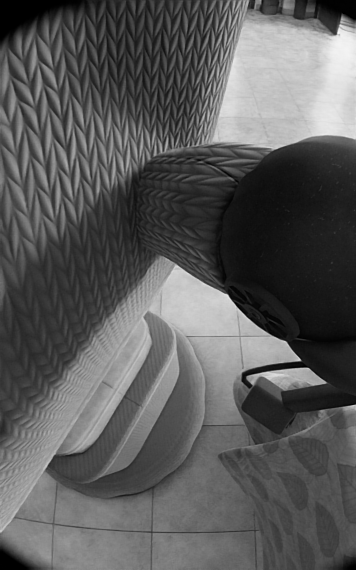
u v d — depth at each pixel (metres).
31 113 0.088
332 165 0.069
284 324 0.082
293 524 0.255
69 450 0.389
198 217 0.105
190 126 0.154
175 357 0.623
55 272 0.115
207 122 0.161
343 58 2.468
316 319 0.077
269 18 3.183
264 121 1.746
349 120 1.793
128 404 0.485
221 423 0.883
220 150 0.114
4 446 0.117
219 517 0.751
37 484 0.786
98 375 0.227
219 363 0.978
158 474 0.682
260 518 0.361
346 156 0.069
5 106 0.077
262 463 0.286
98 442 0.454
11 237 0.096
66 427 0.215
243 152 0.111
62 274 0.118
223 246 0.094
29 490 0.192
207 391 0.932
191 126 0.154
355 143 0.074
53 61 0.083
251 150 0.111
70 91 0.098
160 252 0.152
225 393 0.929
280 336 0.095
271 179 0.077
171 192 0.117
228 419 0.888
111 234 0.137
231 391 0.932
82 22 0.083
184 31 0.105
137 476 0.661
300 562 0.231
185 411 0.733
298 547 0.240
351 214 0.065
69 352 0.140
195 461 0.828
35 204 0.100
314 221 0.067
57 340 0.127
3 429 0.113
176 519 0.749
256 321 0.105
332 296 0.071
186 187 0.110
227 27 0.113
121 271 0.155
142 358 0.511
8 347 0.104
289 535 0.263
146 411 0.550
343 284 0.069
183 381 0.772
